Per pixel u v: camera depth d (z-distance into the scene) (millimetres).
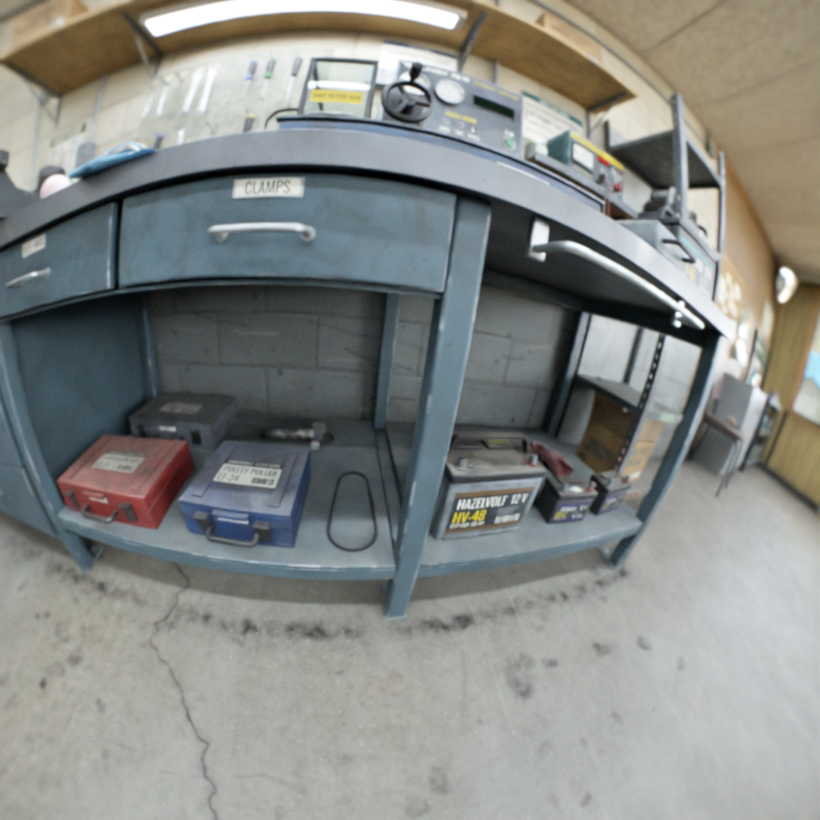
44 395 398
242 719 350
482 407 1258
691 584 655
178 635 468
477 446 667
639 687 387
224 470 608
